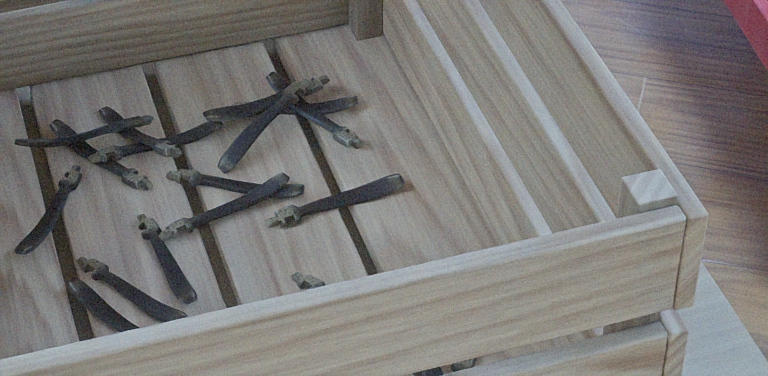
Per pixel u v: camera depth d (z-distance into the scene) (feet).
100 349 1.890
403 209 2.928
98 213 2.924
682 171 4.137
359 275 2.805
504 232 2.803
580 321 2.112
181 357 1.929
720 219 4.004
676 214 2.057
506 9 2.555
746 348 2.727
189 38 3.236
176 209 2.931
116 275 2.787
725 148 4.203
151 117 3.062
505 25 2.575
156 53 3.233
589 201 2.385
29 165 3.023
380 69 3.231
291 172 3.004
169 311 2.713
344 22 3.329
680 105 4.335
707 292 2.825
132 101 3.161
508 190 2.734
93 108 3.146
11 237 2.878
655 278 2.105
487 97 2.740
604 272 2.067
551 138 2.491
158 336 1.906
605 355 2.172
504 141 2.701
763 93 4.372
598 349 2.167
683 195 2.083
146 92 3.182
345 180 2.987
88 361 1.886
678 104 4.338
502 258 2.000
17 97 3.178
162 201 2.947
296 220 2.892
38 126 3.169
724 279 3.850
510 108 2.636
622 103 2.222
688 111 4.316
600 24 4.605
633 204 2.067
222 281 2.852
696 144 4.216
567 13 2.377
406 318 2.006
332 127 3.061
